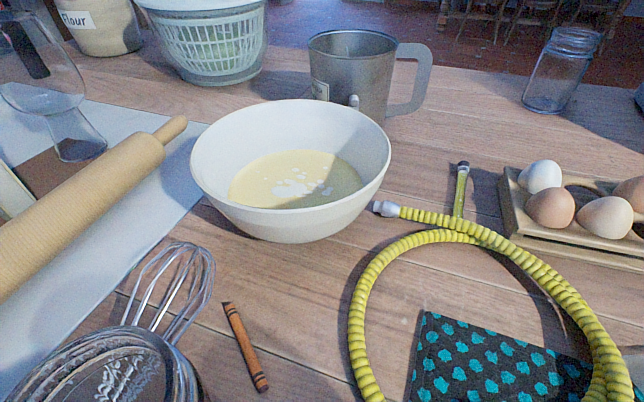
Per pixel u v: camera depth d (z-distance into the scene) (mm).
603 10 3237
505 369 248
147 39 882
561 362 251
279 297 298
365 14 4793
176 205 390
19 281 289
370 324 279
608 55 3467
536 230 318
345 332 274
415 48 443
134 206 389
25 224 300
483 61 3329
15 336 271
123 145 396
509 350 258
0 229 293
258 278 314
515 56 3441
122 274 317
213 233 357
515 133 516
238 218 267
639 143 494
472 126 532
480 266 324
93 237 352
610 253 327
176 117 476
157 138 441
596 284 309
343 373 250
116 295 300
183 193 407
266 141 402
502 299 297
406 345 266
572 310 267
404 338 270
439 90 637
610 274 317
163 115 560
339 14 4792
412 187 416
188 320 284
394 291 303
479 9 4955
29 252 294
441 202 395
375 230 360
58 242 316
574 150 480
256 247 342
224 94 622
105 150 472
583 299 297
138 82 665
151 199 398
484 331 270
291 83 662
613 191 358
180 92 629
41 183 415
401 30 4169
